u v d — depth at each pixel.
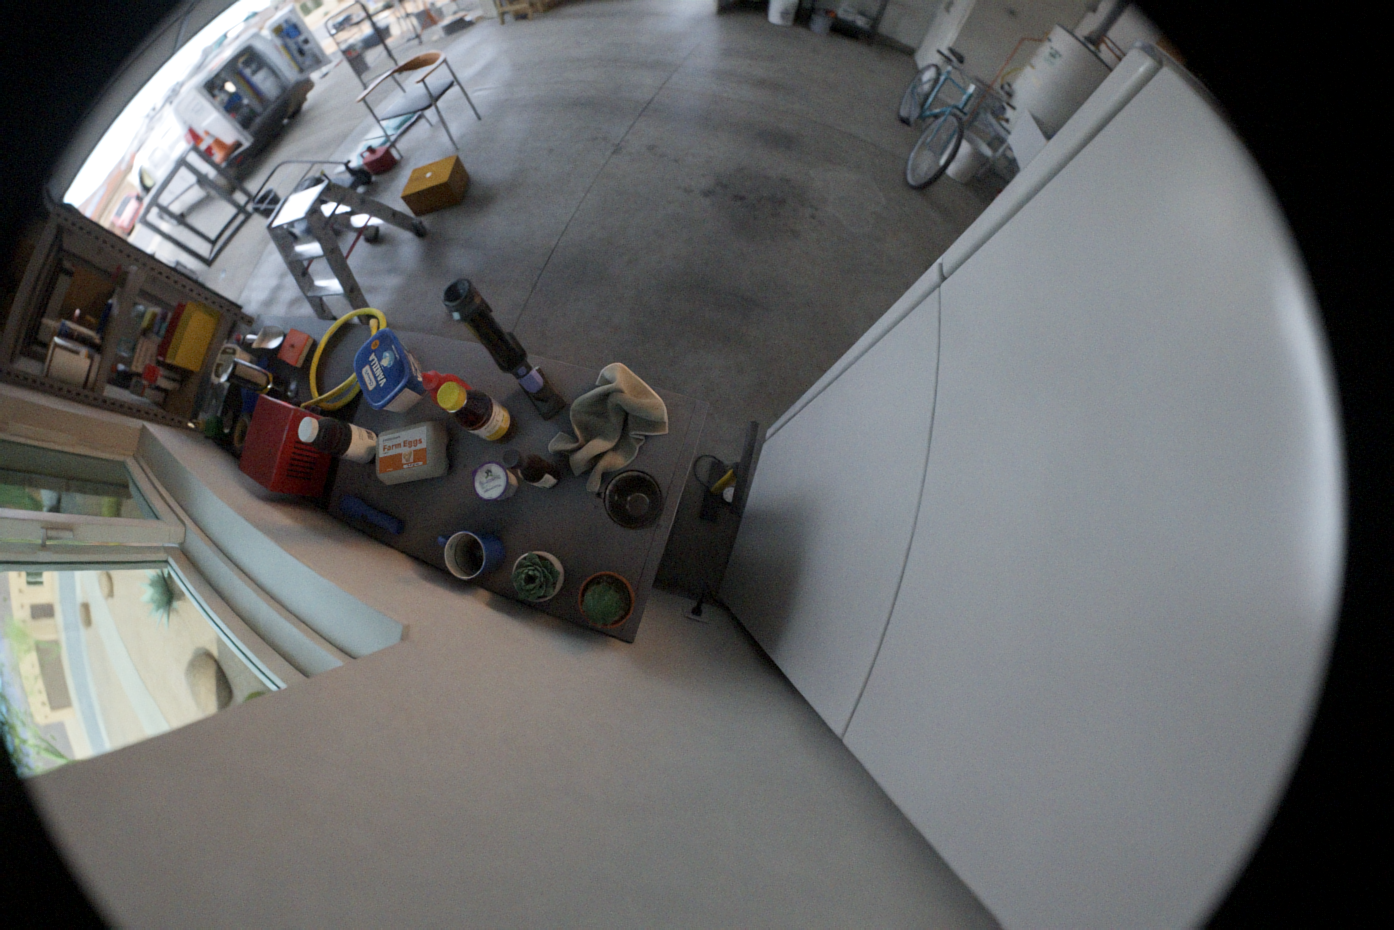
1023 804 0.128
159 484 0.391
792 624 0.684
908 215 1.676
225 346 0.655
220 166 1.191
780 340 1.628
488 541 0.625
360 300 1.503
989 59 0.999
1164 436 0.097
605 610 0.524
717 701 0.519
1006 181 1.588
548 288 1.667
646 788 0.276
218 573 0.361
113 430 0.313
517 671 0.421
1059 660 0.156
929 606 0.329
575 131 1.753
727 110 1.751
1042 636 0.179
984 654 0.232
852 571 0.525
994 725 0.190
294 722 0.169
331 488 0.707
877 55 1.853
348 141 1.867
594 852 0.186
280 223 0.956
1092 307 0.155
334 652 0.359
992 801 0.154
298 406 0.642
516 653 0.470
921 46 1.621
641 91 1.780
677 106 1.759
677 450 0.696
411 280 1.697
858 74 1.807
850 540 0.563
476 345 0.718
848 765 0.381
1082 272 0.159
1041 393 0.224
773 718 0.499
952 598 0.298
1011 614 0.217
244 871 0.052
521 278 1.675
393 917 0.084
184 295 1.145
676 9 1.930
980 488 0.296
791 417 1.218
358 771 0.167
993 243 0.287
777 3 1.606
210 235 1.918
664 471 0.694
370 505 0.702
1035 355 0.232
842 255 1.656
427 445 0.634
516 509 0.695
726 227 1.674
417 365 0.693
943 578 0.321
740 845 0.221
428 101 1.327
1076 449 0.181
